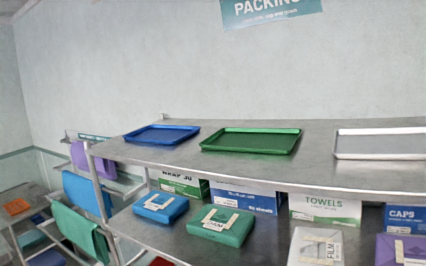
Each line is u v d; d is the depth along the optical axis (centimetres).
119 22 145.4
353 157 50.2
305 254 59.2
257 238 75.3
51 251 217.5
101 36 158.0
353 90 78.9
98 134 165.4
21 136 260.6
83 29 169.8
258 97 100.6
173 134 96.2
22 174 255.9
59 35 192.7
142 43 136.2
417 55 65.5
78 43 176.2
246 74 102.4
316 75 85.9
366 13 73.1
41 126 244.8
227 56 106.5
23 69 254.9
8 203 196.2
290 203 81.8
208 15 109.1
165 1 122.4
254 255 68.0
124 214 101.7
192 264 68.5
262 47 96.7
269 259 65.1
